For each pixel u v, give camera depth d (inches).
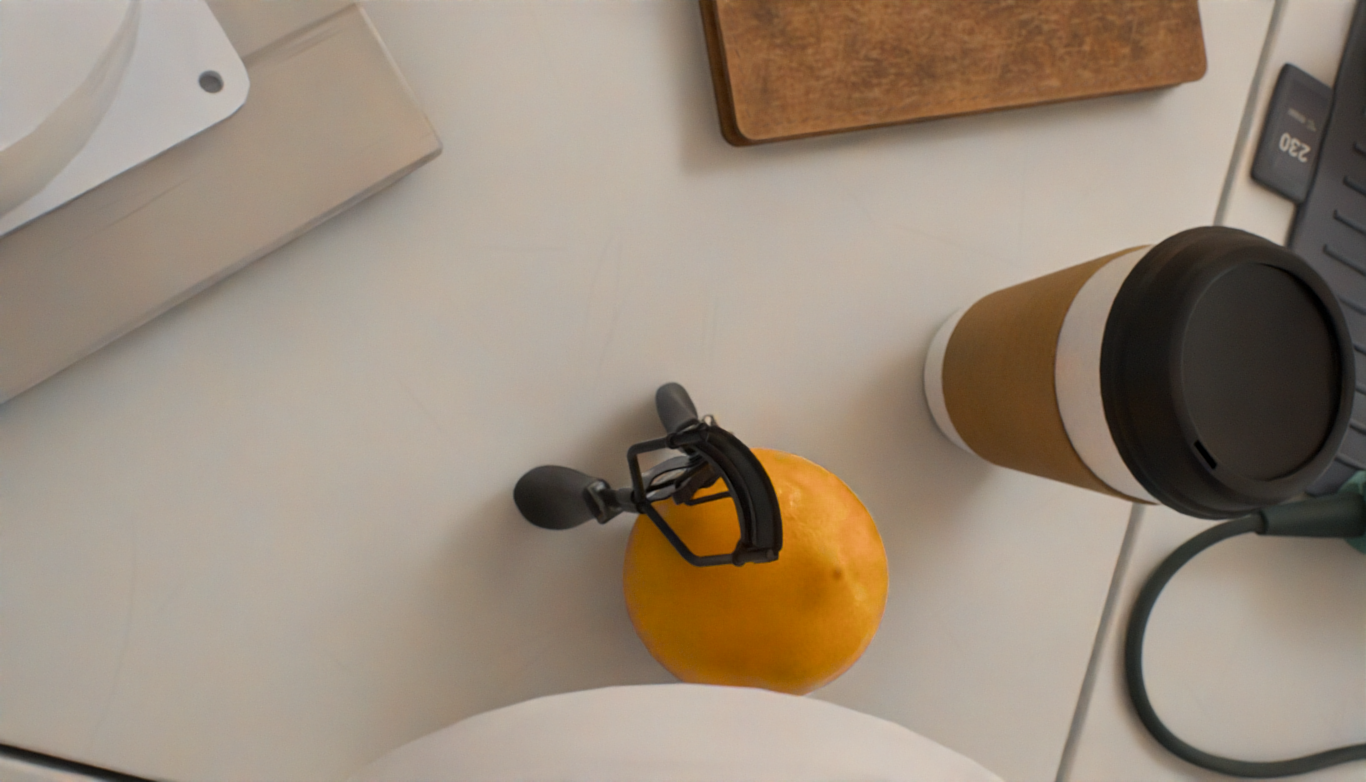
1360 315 18.30
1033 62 16.03
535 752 4.10
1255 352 12.45
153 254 12.32
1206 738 17.51
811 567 12.04
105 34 9.44
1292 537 18.06
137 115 12.09
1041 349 13.36
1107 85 16.43
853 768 4.05
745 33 14.67
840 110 15.09
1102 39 16.40
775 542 10.91
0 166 9.66
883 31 15.29
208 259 12.49
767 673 12.41
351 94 12.97
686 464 11.92
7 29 9.21
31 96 9.27
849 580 12.11
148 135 12.13
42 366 11.98
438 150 13.30
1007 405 14.01
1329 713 18.28
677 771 2.70
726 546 12.25
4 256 11.88
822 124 15.01
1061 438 13.26
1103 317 12.58
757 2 14.72
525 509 14.04
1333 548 18.32
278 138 12.73
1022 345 13.72
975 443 15.14
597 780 2.66
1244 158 17.80
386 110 13.09
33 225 11.96
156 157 12.33
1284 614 18.00
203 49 12.30
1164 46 16.74
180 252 12.41
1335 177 18.15
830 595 12.06
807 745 4.14
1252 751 17.79
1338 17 18.39
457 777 4.05
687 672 12.85
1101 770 16.91
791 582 12.06
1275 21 18.10
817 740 4.19
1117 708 17.00
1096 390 12.53
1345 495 17.49
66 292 12.06
